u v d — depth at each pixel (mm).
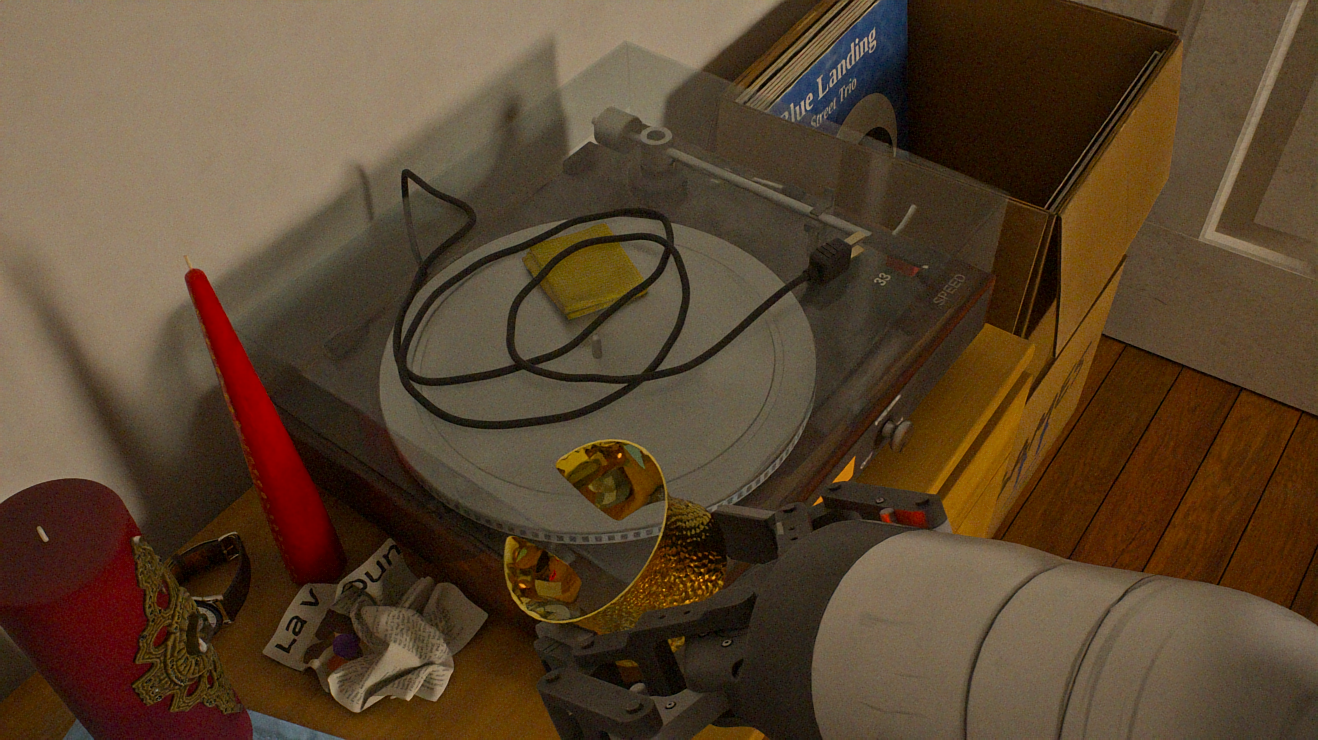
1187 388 1749
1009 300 1133
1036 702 263
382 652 789
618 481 463
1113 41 1290
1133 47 1281
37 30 660
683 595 452
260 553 861
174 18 727
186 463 896
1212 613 252
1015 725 267
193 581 847
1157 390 1748
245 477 956
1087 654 259
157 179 767
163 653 634
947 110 1468
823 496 450
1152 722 241
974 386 943
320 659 784
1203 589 263
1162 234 1648
